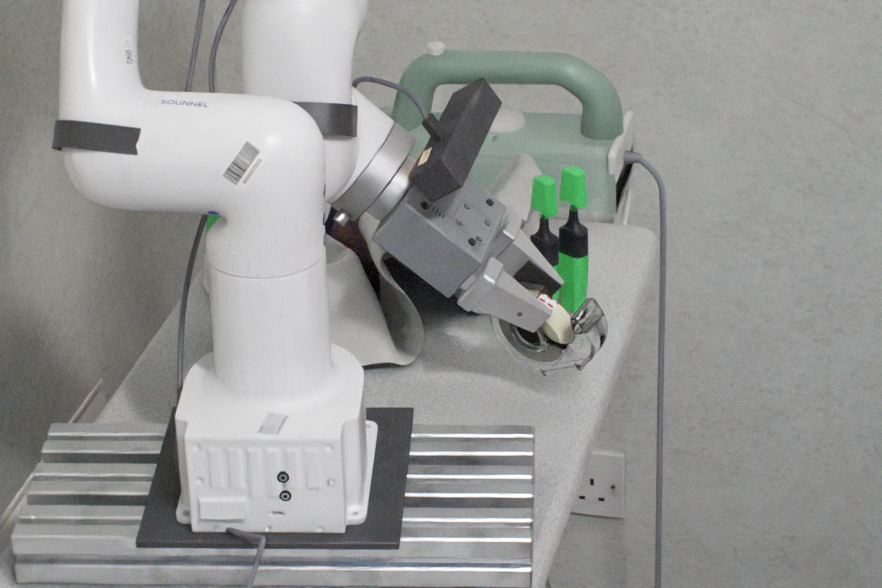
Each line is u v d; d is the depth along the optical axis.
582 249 1.971
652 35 2.490
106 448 1.756
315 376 1.645
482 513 1.667
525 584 1.655
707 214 2.568
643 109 2.530
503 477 1.709
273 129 1.563
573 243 1.969
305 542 1.632
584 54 2.518
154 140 1.568
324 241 1.619
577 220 1.968
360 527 1.645
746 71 2.483
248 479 1.623
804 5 2.435
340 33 1.672
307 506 1.631
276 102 1.578
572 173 1.944
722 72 2.490
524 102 2.560
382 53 2.574
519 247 1.814
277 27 1.662
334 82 1.677
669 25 2.480
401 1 2.541
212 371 1.683
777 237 2.560
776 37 2.458
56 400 2.263
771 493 2.707
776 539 2.733
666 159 2.550
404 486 1.690
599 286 2.041
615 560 2.800
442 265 1.768
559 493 1.764
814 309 2.589
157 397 1.899
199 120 1.568
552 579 2.834
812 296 2.582
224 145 1.561
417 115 2.207
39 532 1.661
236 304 1.610
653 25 2.485
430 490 1.695
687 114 2.521
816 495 2.694
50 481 1.719
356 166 1.746
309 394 1.645
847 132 2.486
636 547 2.785
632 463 2.734
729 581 2.775
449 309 2.013
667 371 2.668
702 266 2.598
